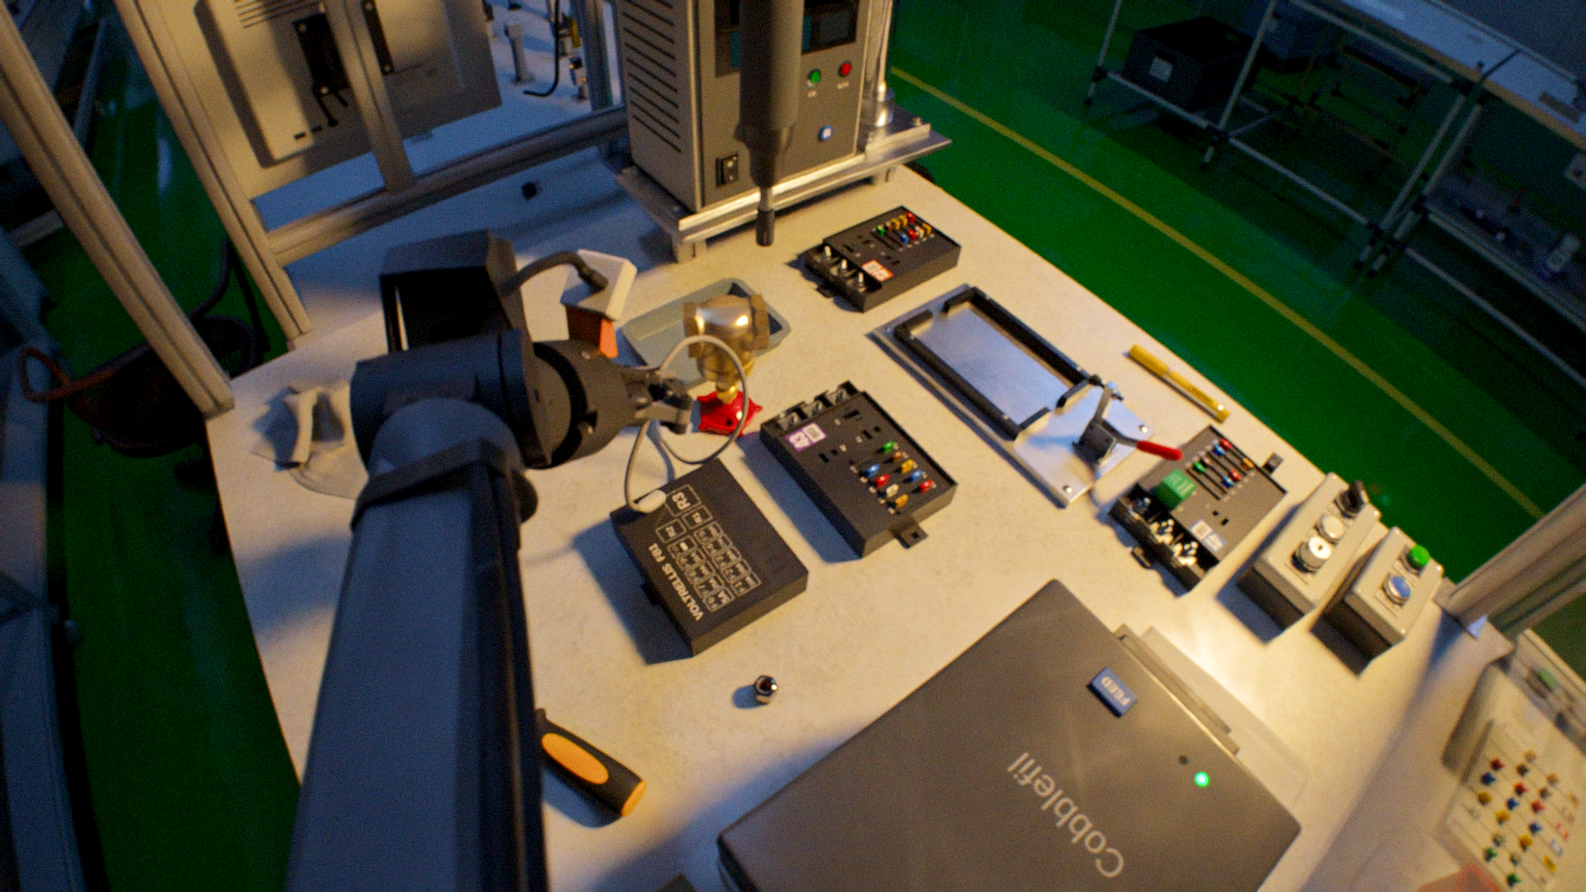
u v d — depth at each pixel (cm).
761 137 53.1
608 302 42.4
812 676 58.1
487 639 15.3
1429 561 57.0
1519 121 332.5
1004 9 430.7
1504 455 203.4
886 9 83.3
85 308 235.8
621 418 43.5
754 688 55.7
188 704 146.1
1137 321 237.3
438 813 13.3
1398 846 47.1
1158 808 34.5
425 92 95.2
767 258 92.0
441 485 22.3
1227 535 63.5
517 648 15.7
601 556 64.7
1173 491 63.7
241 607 163.0
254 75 79.0
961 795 35.3
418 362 26.9
